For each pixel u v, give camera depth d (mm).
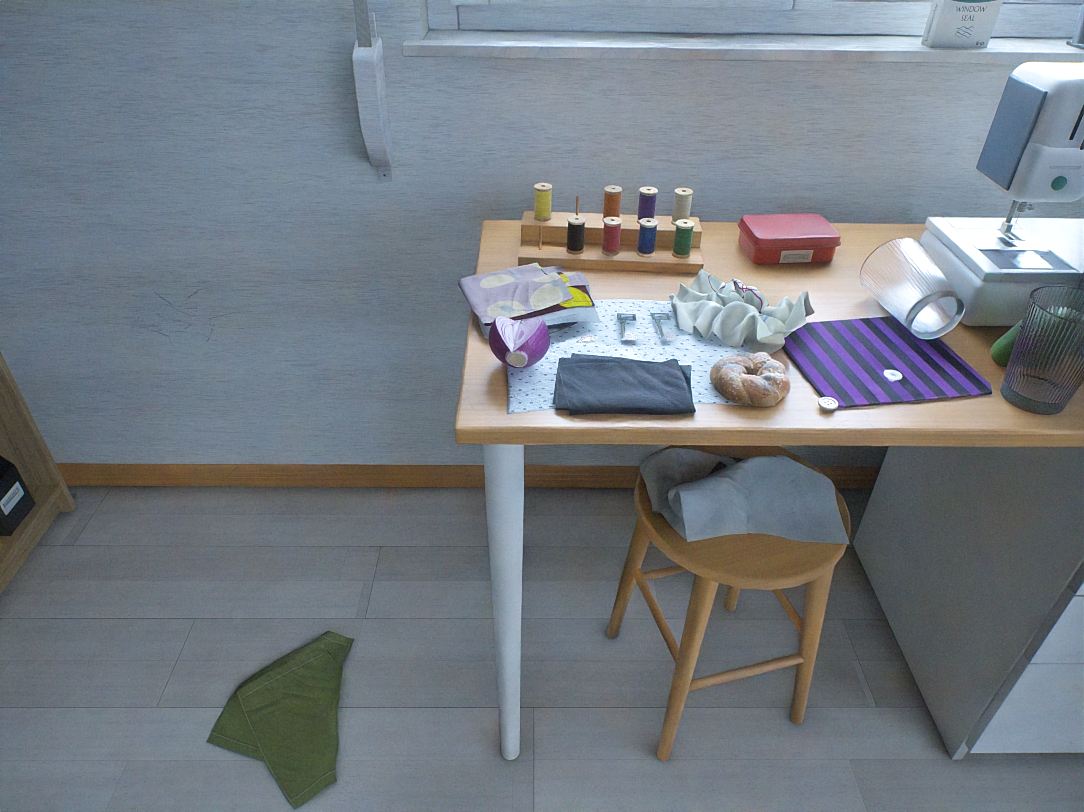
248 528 1688
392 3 1197
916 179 1375
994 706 1163
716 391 856
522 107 1294
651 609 1255
